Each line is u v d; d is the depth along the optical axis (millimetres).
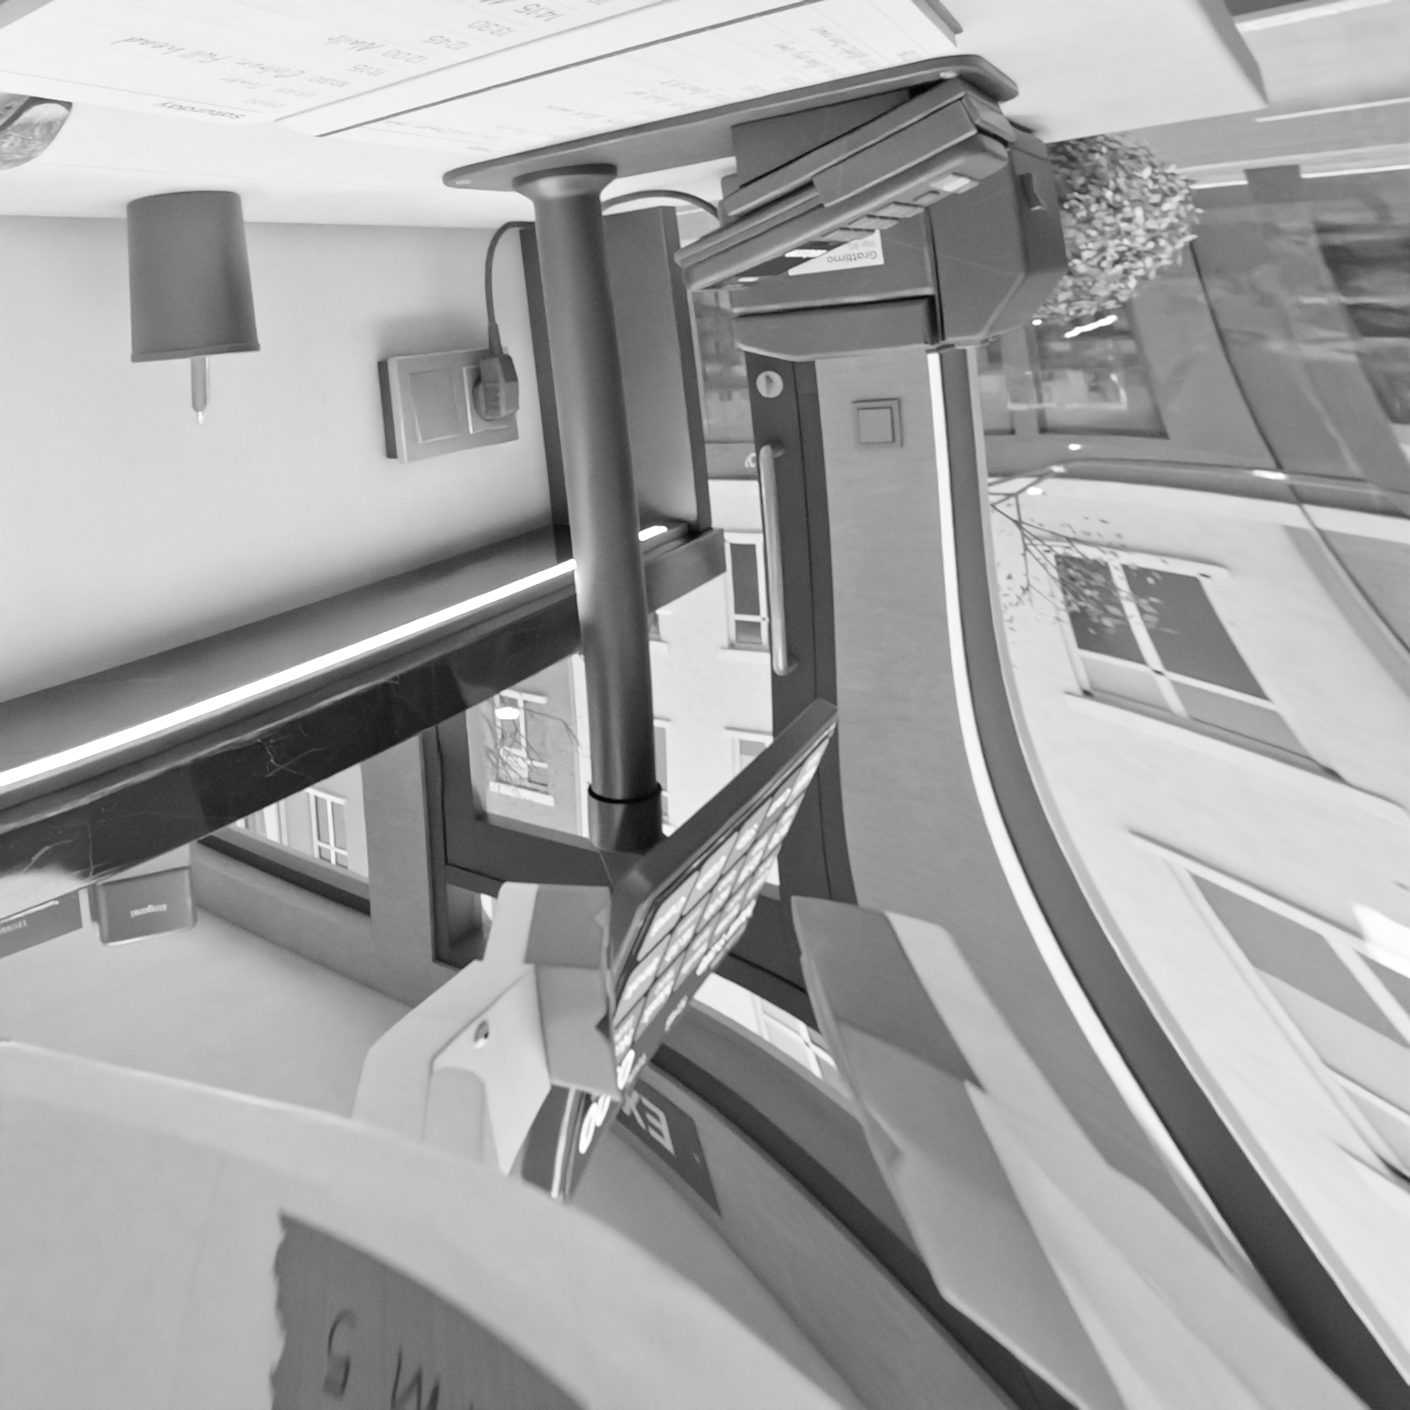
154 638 639
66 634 599
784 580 1791
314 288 777
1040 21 341
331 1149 90
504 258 950
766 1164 1792
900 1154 104
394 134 419
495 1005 111
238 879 2901
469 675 601
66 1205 90
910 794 1584
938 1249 105
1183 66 445
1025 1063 103
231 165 508
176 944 2810
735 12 285
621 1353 79
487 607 651
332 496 759
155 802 447
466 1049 107
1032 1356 104
